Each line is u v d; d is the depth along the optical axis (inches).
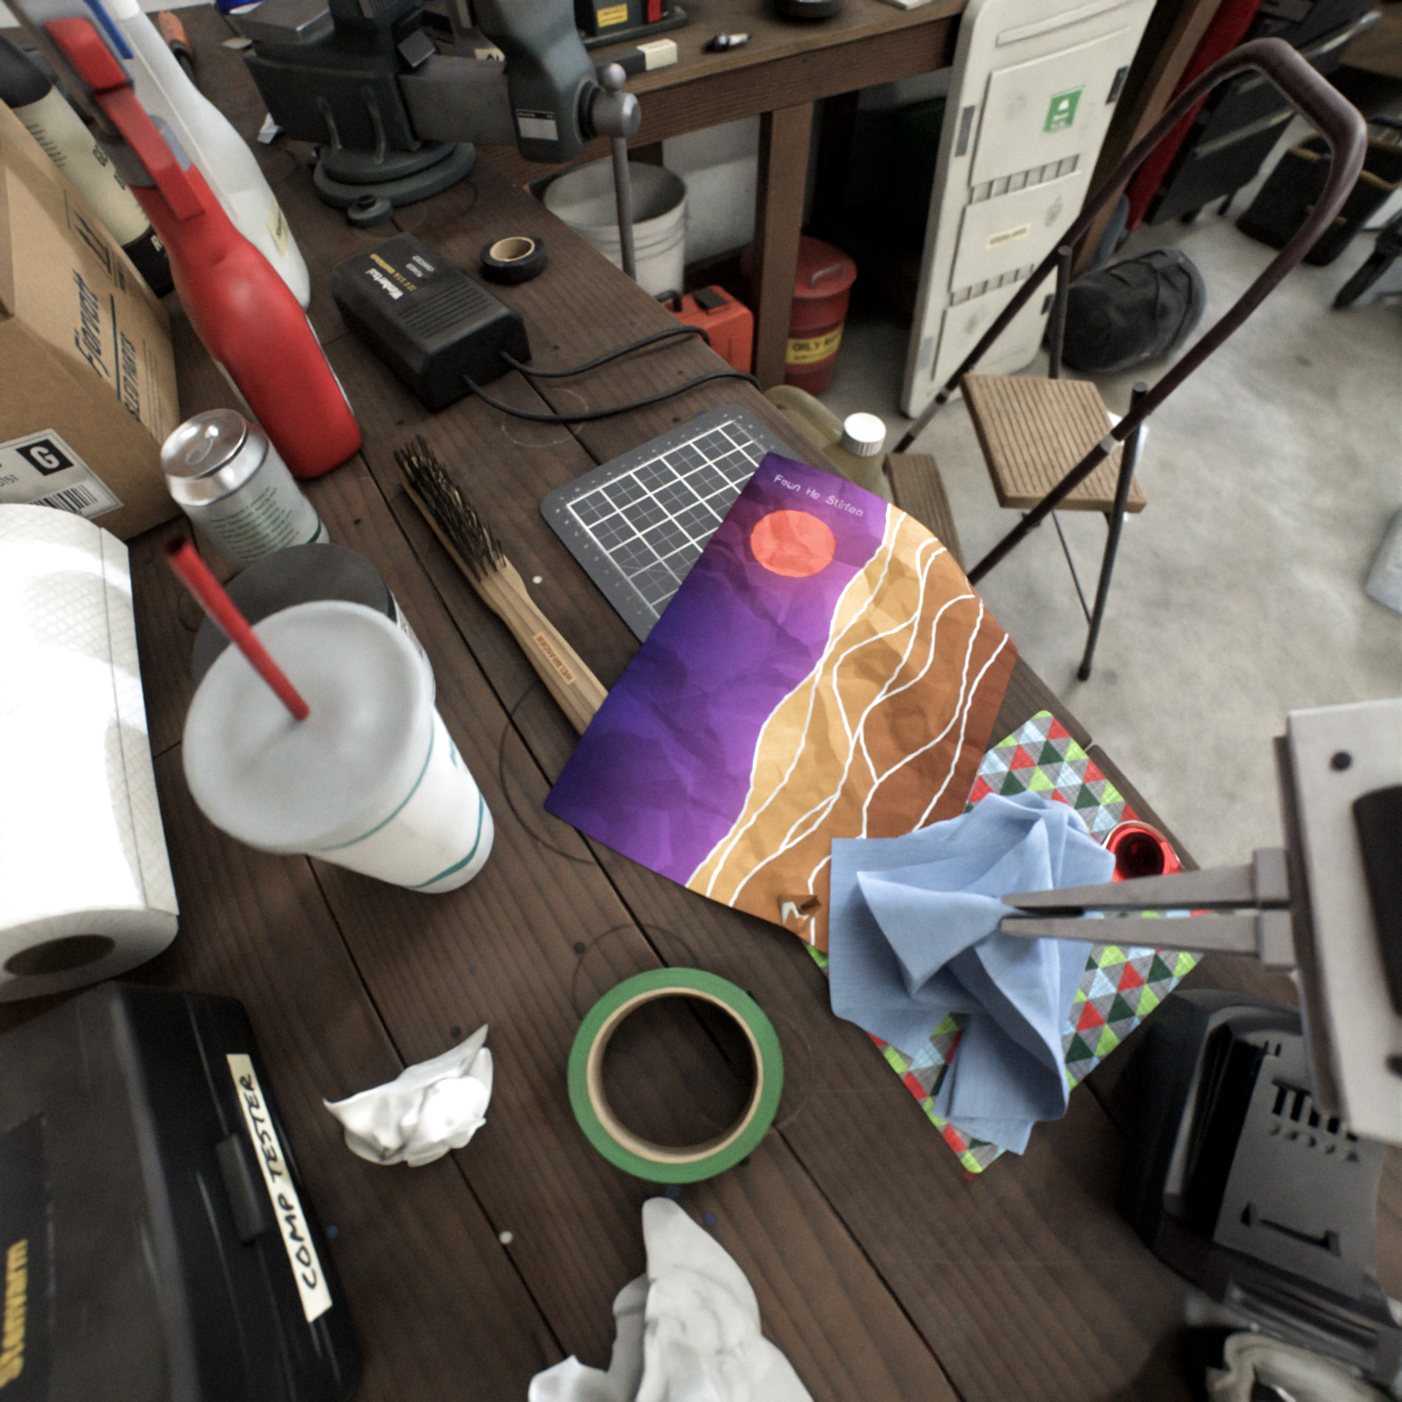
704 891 14.93
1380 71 102.24
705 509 19.26
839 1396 10.92
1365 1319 9.55
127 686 14.96
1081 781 15.96
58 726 12.77
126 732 14.20
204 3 38.06
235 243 14.66
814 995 14.13
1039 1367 11.05
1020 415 45.75
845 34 39.02
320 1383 9.91
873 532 18.88
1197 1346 11.16
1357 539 66.76
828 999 14.09
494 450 20.47
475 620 17.94
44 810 11.76
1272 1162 10.26
